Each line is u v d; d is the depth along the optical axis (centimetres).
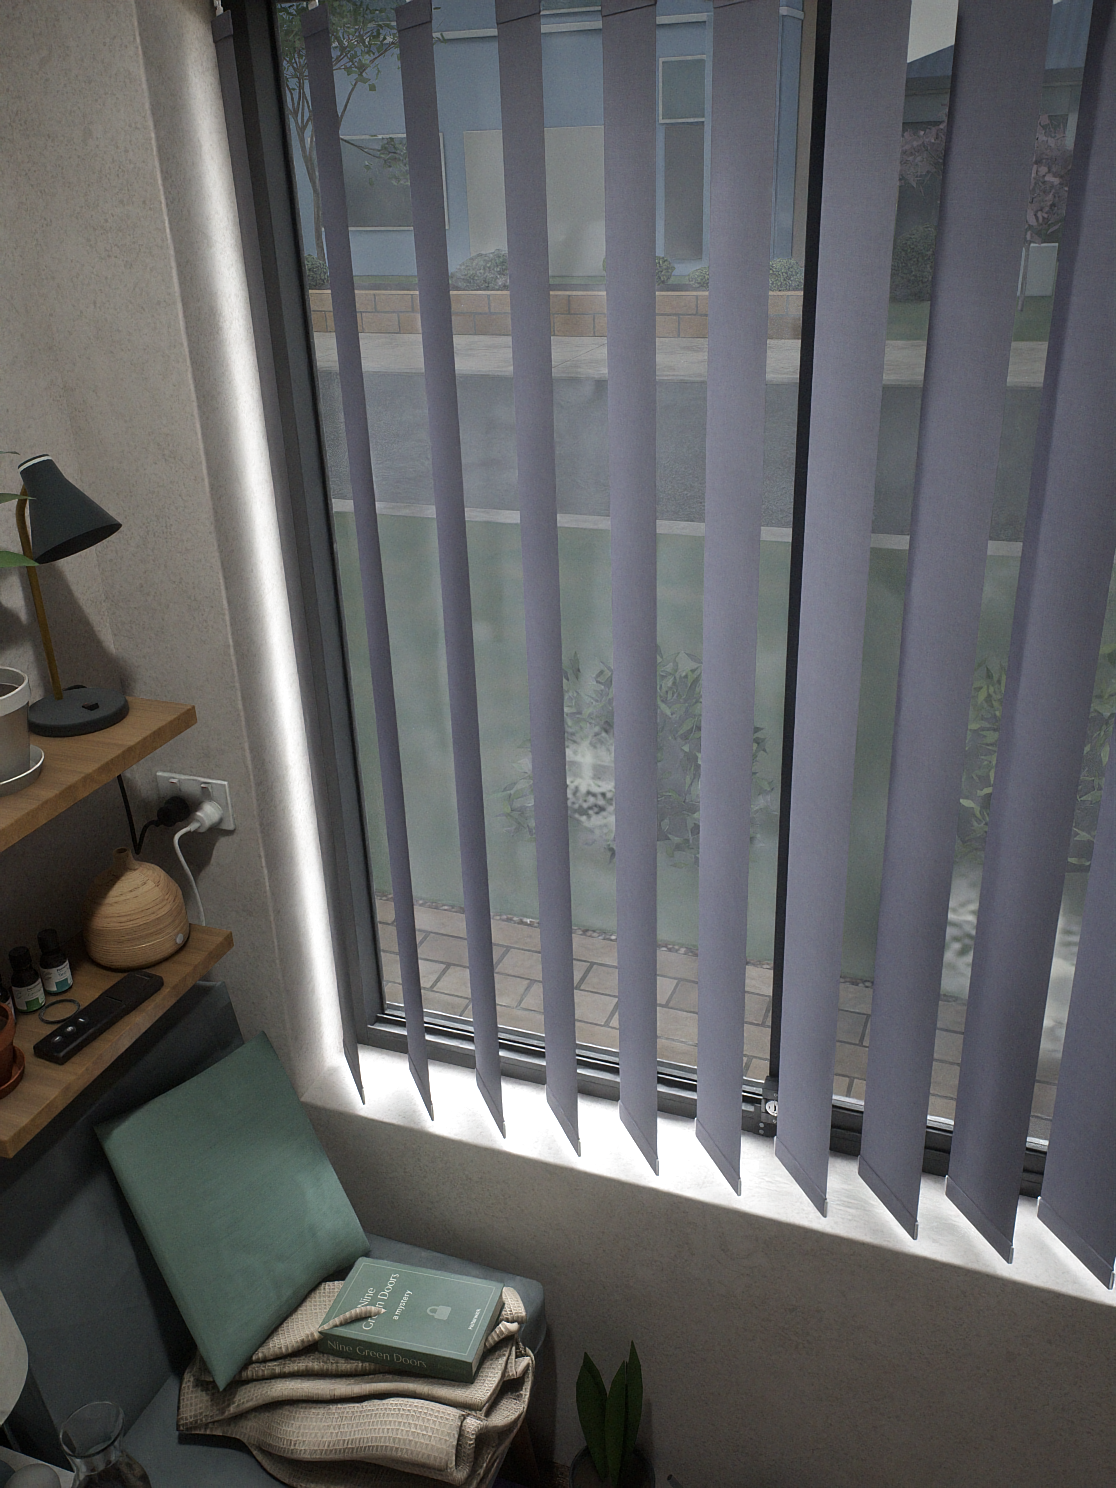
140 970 163.2
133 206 147.1
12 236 150.4
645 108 125.9
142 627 171.6
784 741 162.2
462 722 166.8
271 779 180.1
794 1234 173.6
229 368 160.1
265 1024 194.3
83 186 148.3
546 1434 209.3
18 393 153.9
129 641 173.4
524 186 135.9
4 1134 139.2
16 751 138.9
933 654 140.7
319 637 180.5
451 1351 163.2
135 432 159.4
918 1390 176.8
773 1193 177.8
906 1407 178.8
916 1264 168.2
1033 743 141.1
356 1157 199.0
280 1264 171.1
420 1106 196.3
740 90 125.3
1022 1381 169.7
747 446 136.2
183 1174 165.6
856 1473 187.4
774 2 117.5
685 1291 185.2
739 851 155.5
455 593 158.7
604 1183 182.4
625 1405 184.9
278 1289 169.7
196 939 172.0
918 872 151.2
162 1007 161.2
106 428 160.7
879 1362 177.3
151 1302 173.0
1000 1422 173.8
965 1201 170.1
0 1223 151.5
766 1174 181.1
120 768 148.1
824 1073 164.1
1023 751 142.9
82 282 153.5
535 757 168.6
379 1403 159.4
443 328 143.2
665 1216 180.8
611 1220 184.9
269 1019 193.6
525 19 127.9
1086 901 150.5
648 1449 201.7
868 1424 182.7
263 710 176.1
